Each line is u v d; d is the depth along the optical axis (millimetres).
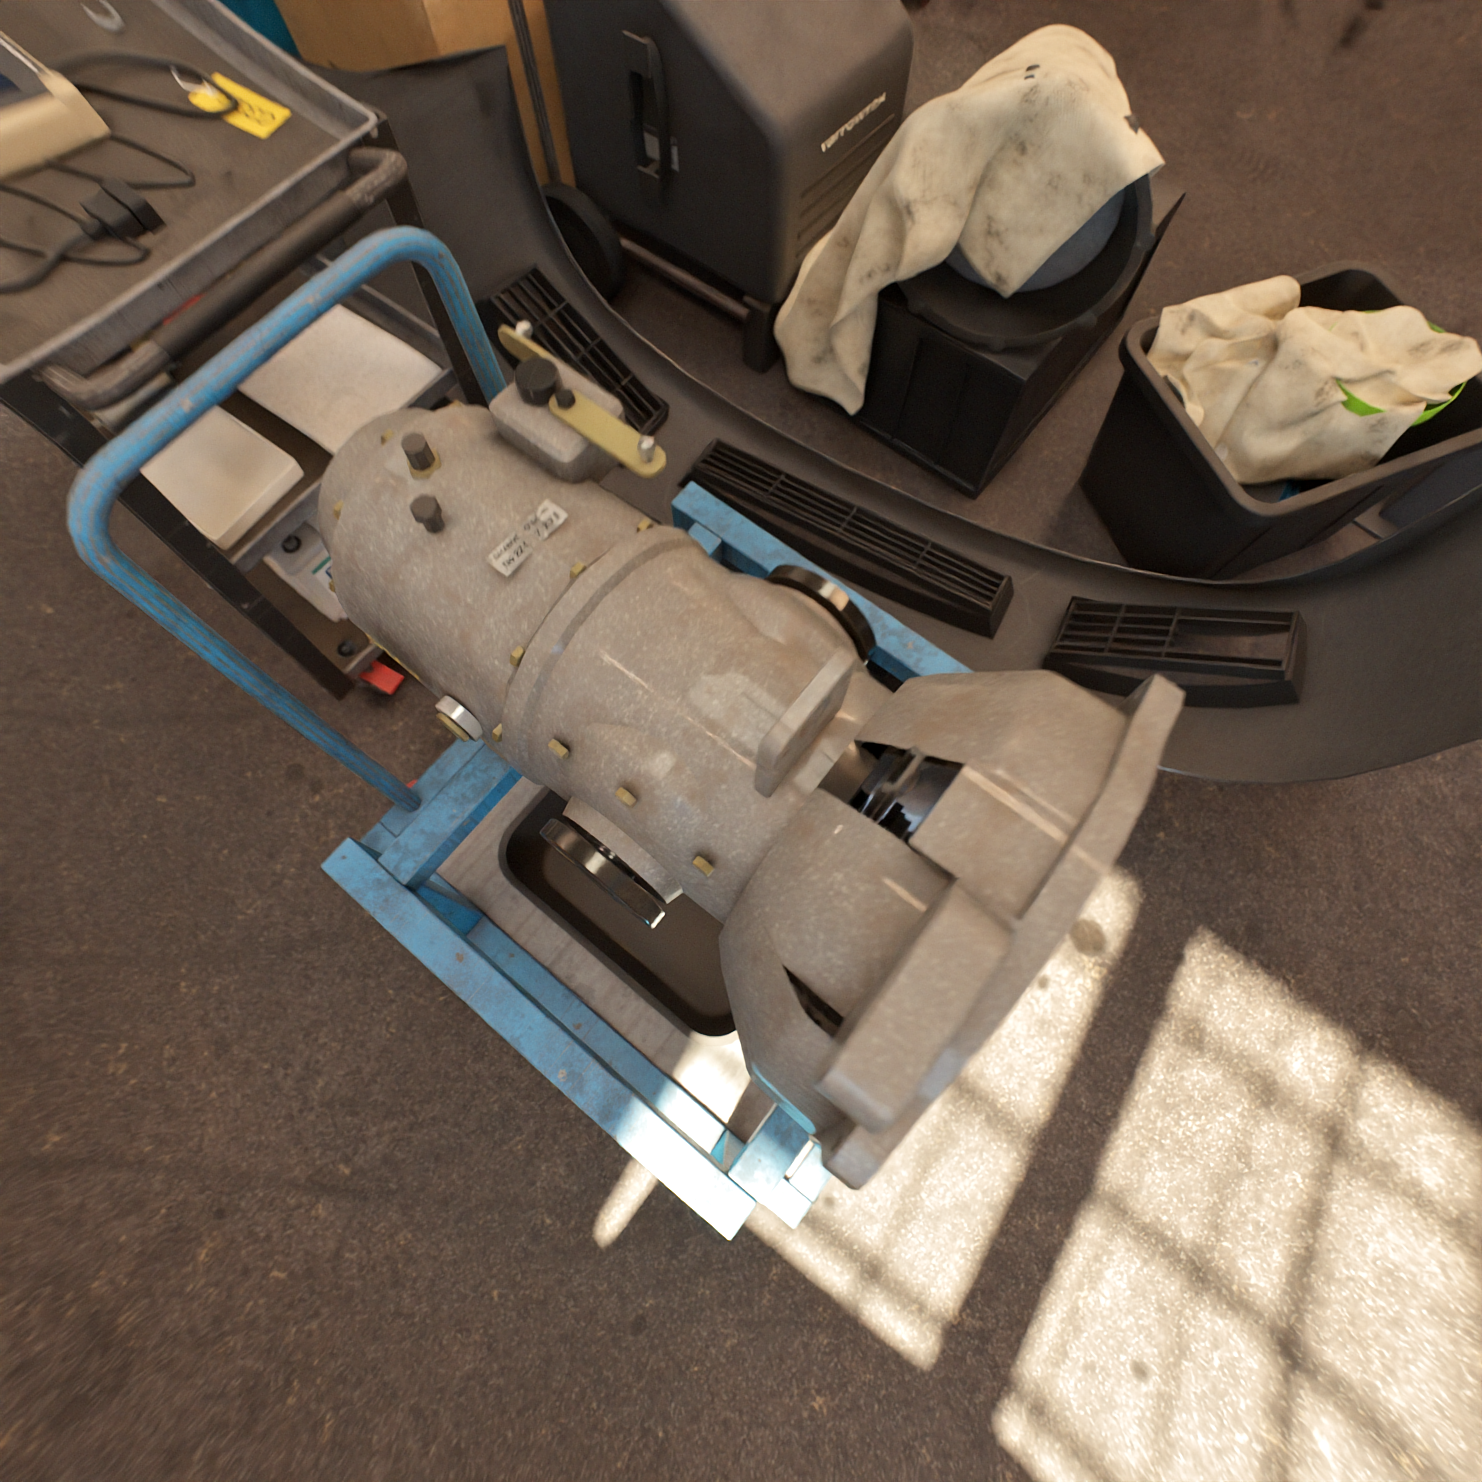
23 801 1432
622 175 1556
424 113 1311
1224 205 1960
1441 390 1224
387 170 770
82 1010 1309
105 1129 1249
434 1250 1196
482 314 1502
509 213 1503
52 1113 1258
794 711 450
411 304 1420
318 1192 1221
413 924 815
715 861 546
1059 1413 1127
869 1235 1207
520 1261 1192
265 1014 1311
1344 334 1253
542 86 1631
